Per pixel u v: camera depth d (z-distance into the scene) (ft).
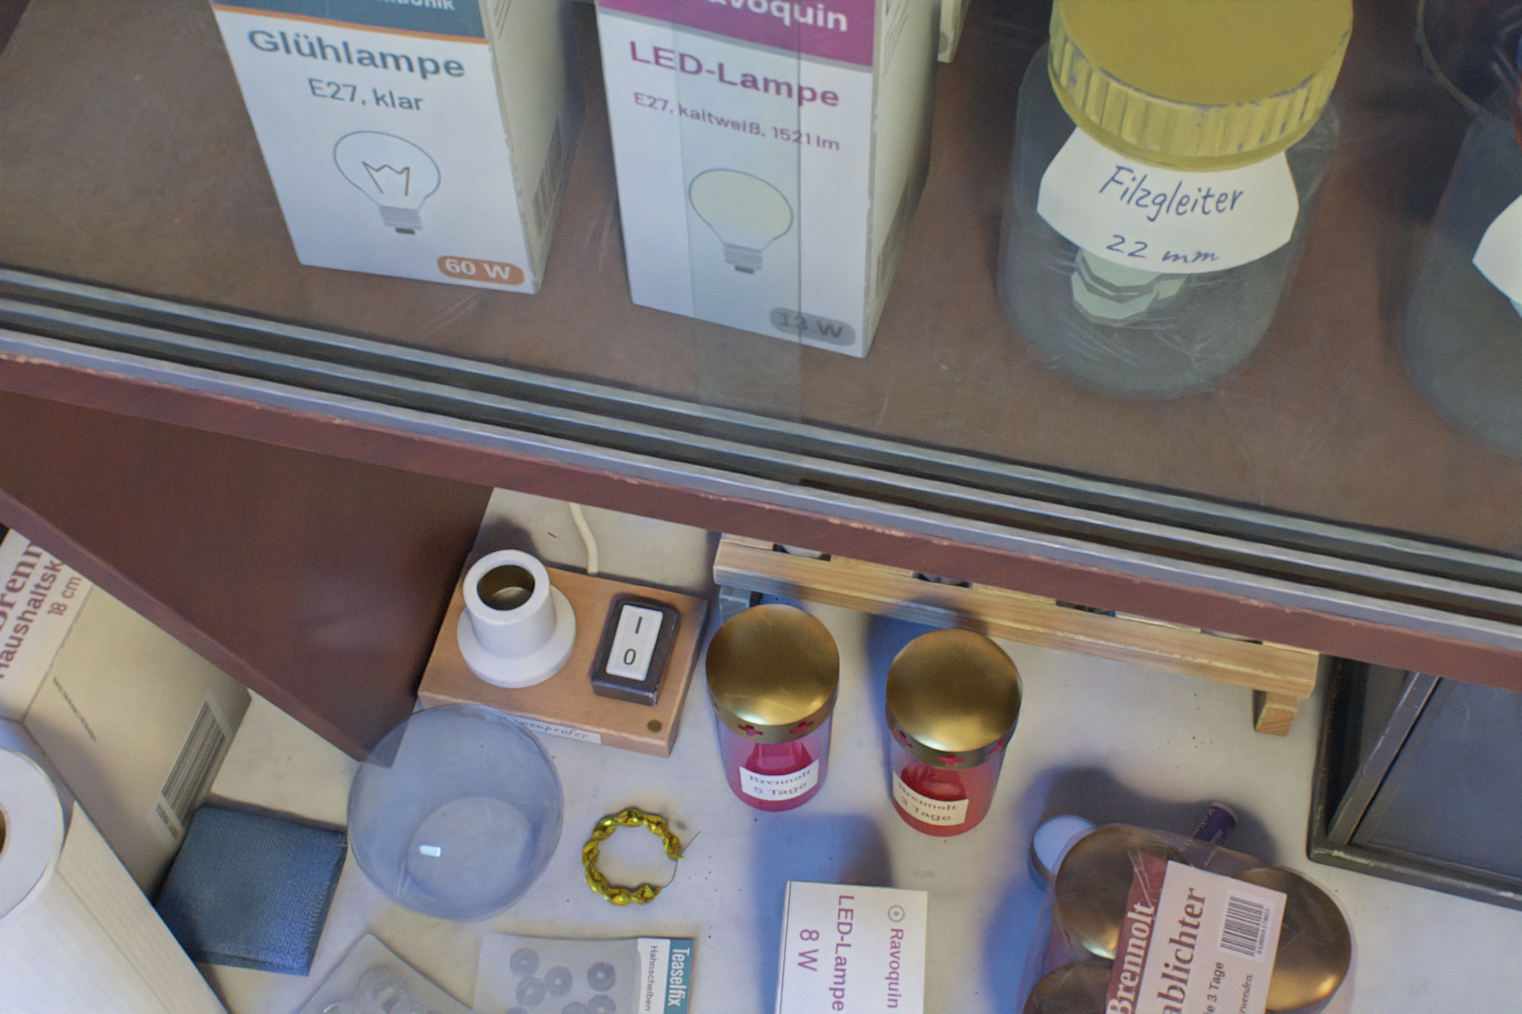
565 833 3.444
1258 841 3.428
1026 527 1.649
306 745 3.530
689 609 3.590
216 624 2.641
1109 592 1.649
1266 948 2.915
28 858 2.523
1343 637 1.625
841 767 3.500
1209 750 3.512
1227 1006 2.874
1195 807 3.459
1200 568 1.606
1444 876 3.342
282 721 3.553
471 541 3.700
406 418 1.683
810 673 3.150
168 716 3.249
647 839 3.437
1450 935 3.347
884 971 2.923
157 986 2.906
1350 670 3.528
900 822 3.448
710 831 3.443
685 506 1.690
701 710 3.556
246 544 2.685
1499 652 1.593
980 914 3.367
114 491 2.292
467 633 3.526
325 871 3.352
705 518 1.699
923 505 1.660
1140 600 1.649
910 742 3.139
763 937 3.350
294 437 1.744
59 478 2.166
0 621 2.891
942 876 3.400
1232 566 1.629
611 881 3.400
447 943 3.350
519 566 3.456
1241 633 1.655
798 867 3.410
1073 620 3.454
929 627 3.635
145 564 2.404
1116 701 3.559
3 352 1.743
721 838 3.436
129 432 2.300
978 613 3.462
